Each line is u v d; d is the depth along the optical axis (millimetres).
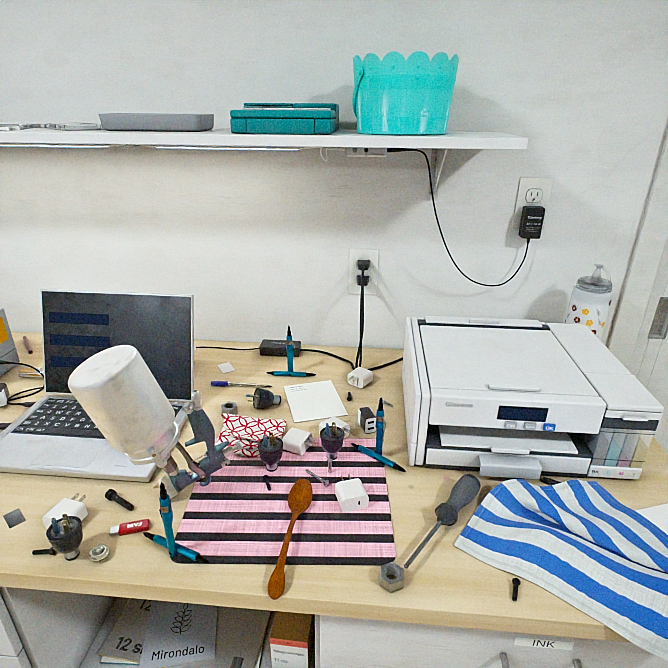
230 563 661
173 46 1013
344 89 1019
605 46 946
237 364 1171
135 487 793
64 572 648
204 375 1123
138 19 998
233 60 1015
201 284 1237
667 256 1125
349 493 743
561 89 984
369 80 827
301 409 995
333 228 1146
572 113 1000
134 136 857
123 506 748
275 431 918
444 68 813
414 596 620
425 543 672
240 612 1015
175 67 1030
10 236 1228
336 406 1006
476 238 1126
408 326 1014
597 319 1049
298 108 861
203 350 1237
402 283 1188
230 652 941
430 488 795
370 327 1246
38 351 1226
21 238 1228
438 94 828
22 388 1067
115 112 1079
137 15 995
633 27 930
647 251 1093
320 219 1139
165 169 1122
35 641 796
